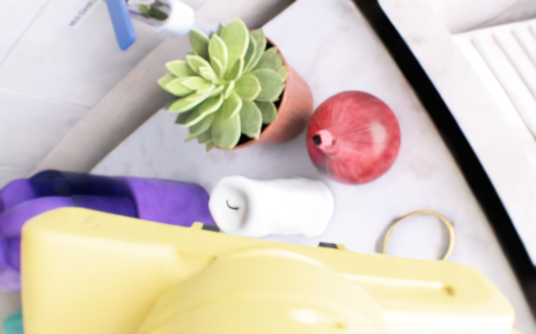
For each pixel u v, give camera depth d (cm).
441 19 43.3
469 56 38.6
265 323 7.9
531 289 46.5
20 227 30.4
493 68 38.1
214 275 11.0
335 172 36.1
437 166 37.6
